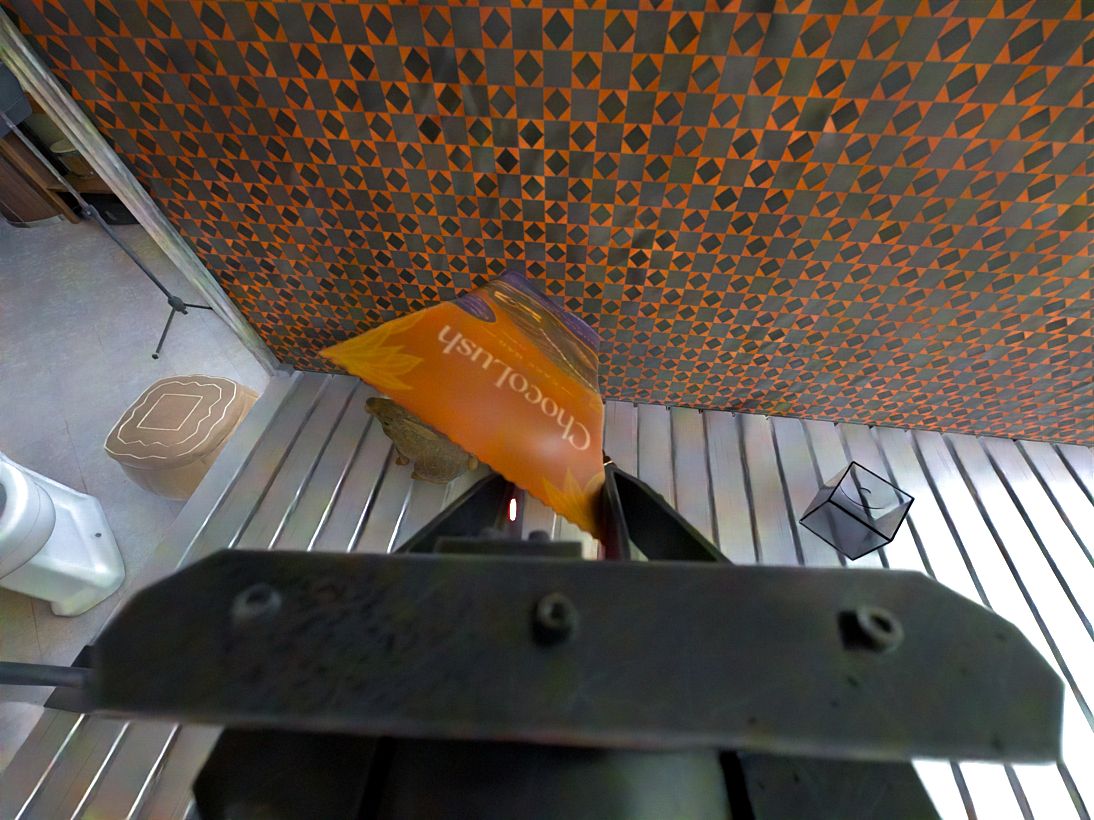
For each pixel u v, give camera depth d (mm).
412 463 629
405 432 541
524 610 52
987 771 418
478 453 93
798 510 582
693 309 526
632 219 441
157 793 412
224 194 478
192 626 51
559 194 430
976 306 473
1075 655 477
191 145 437
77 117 421
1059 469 618
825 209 409
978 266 436
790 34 311
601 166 403
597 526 102
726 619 51
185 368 1909
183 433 1347
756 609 52
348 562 58
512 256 497
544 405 114
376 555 59
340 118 397
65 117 410
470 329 116
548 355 145
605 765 52
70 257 2430
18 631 1272
